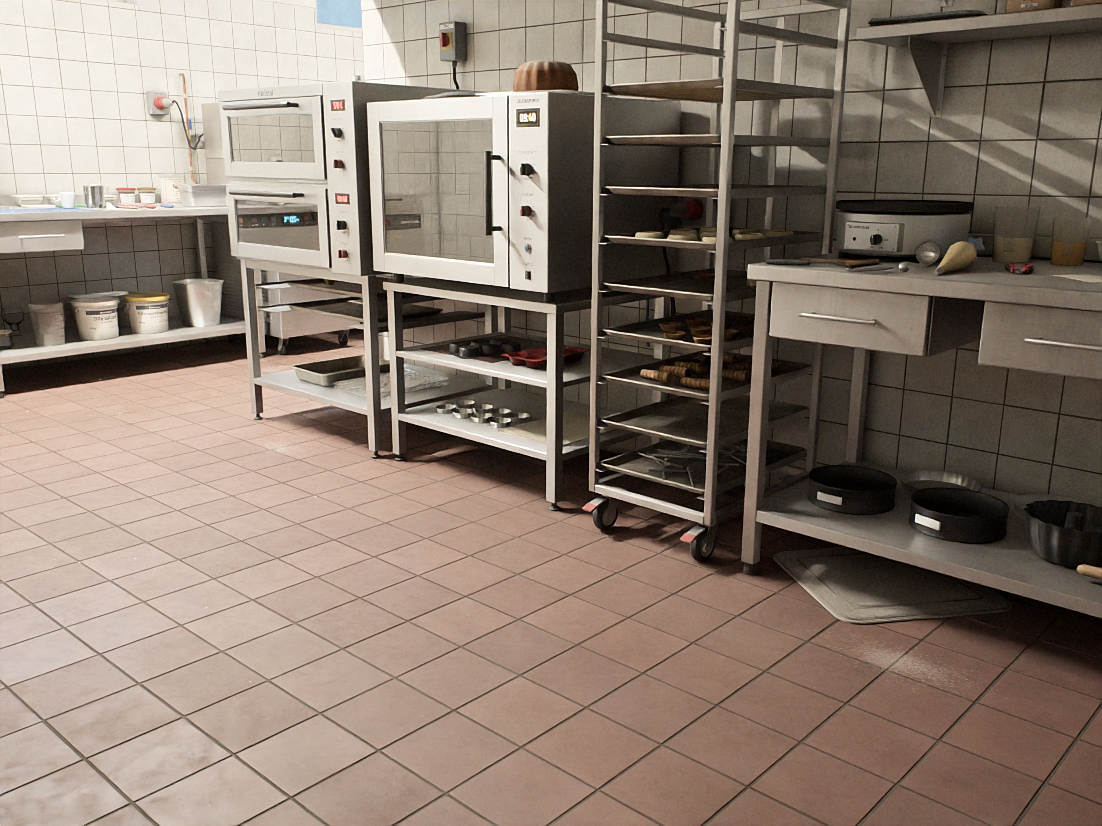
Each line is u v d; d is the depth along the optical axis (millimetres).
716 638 2424
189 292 5595
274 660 2307
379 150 3498
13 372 5386
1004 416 2903
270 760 1925
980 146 2819
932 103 2850
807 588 2703
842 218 2739
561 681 2219
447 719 2066
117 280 5810
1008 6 2554
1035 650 2383
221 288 5726
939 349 2401
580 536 3078
